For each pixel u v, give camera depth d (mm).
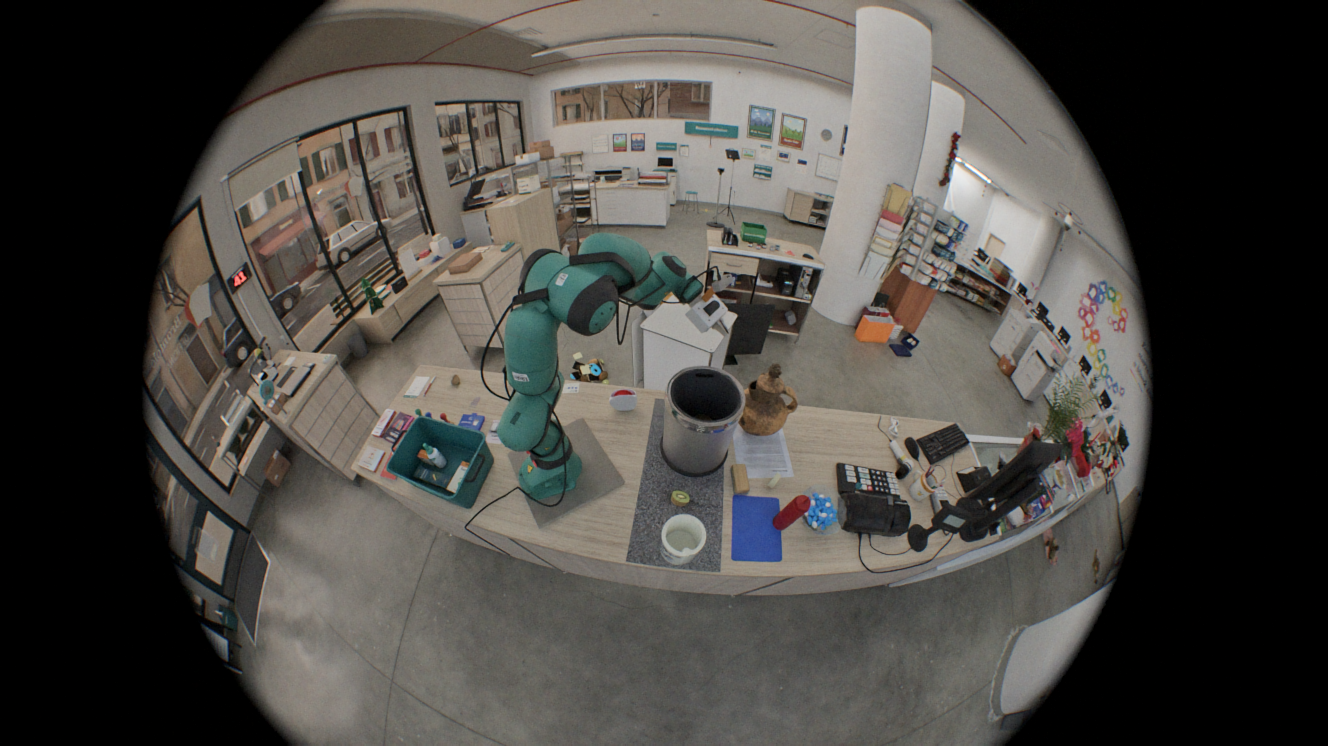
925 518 770
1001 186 3767
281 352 1625
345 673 665
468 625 1226
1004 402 2335
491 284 2377
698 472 953
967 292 4469
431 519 1256
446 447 1018
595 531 839
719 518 862
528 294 494
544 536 820
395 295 3114
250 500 1112
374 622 1056
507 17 1559
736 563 764
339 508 1570
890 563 690
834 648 1110
